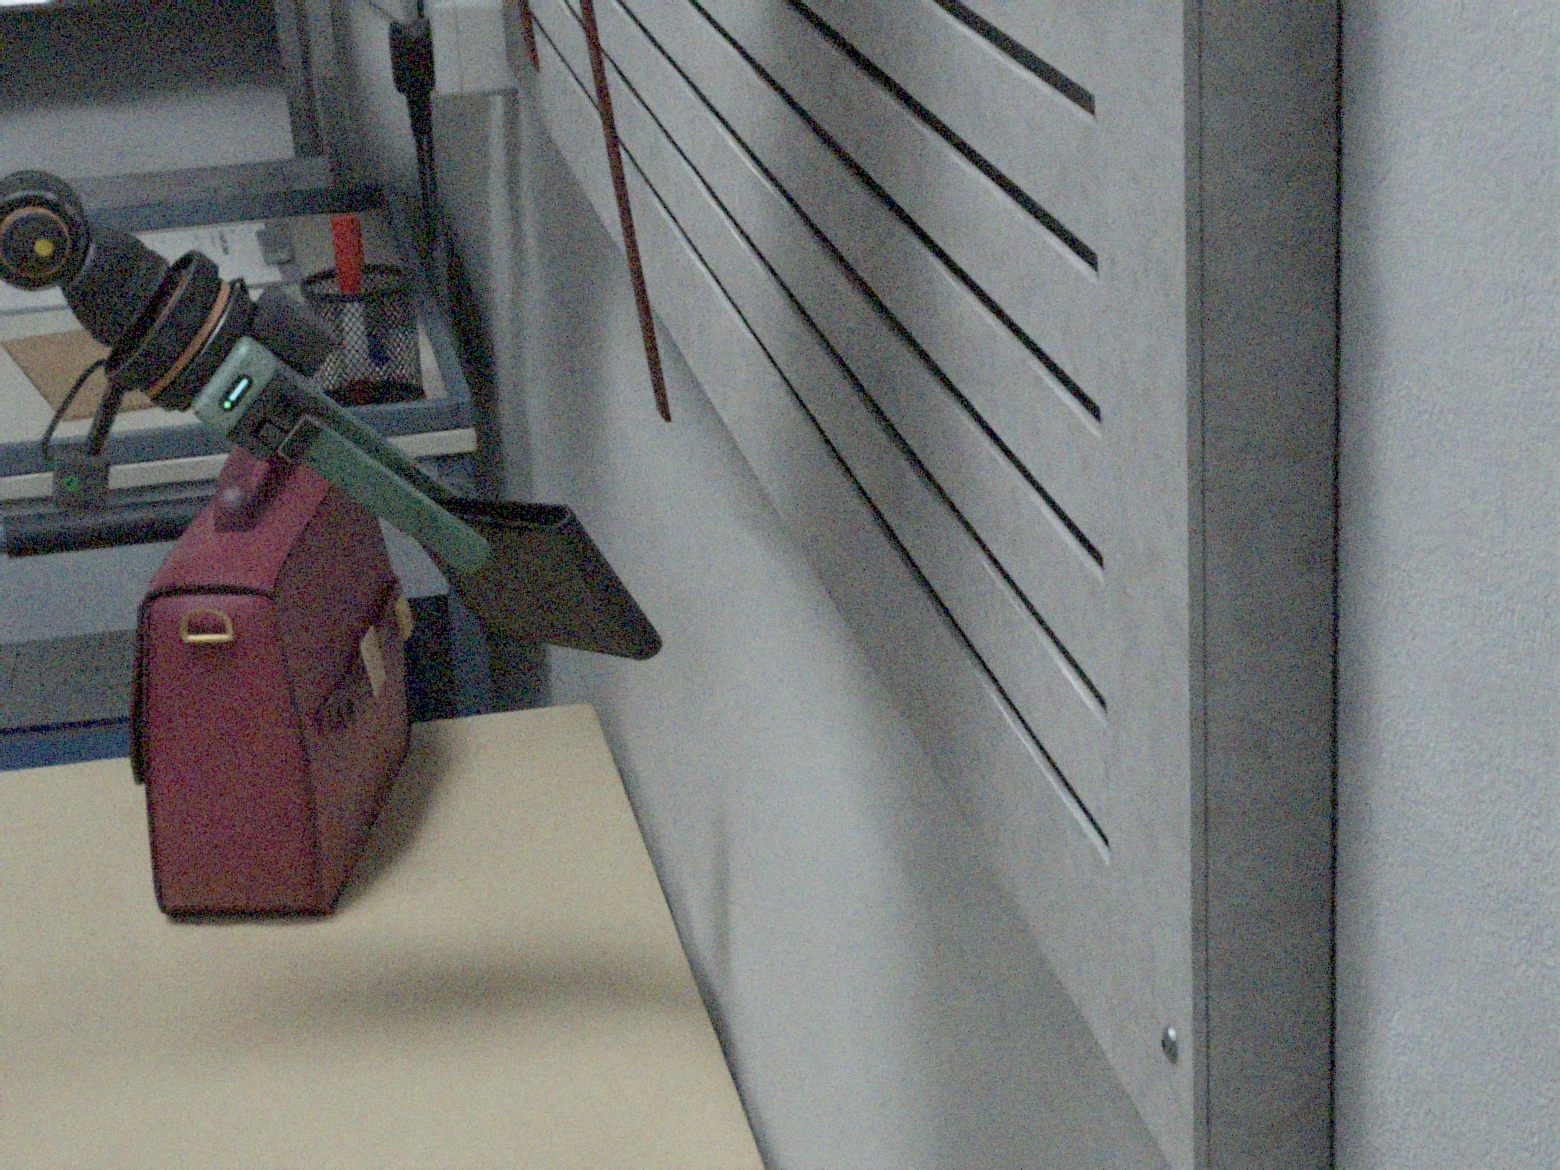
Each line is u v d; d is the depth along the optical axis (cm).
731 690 149.6
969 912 103.0
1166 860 67.7
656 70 128.6
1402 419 60.1
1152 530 65.9
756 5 104.5
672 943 171.4
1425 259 58.0
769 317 108.8
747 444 116.5
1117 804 71.1
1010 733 80.6
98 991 169.6
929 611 88.5
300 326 146.4
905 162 85.1
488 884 179.3
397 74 216.1
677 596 164.7
